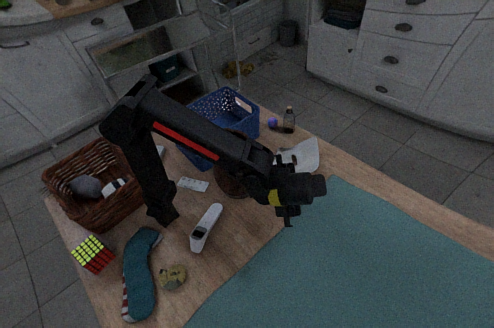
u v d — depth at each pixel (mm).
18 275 1724
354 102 2387
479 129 1848
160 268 686
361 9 2036
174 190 700
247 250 689
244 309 598
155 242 728
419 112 2032
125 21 2308
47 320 1531
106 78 1638
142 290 638
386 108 2287
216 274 659
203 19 2086
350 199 743
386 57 1977
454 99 1839
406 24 1779
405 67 1930
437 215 689
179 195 828
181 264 686
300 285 616
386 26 1866
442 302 571
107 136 478
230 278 644
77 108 2421
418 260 621
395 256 632
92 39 2220
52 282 1658
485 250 632
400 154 1957
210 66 2588
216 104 999
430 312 561
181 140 462
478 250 632
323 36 2268
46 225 1934
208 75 2517
